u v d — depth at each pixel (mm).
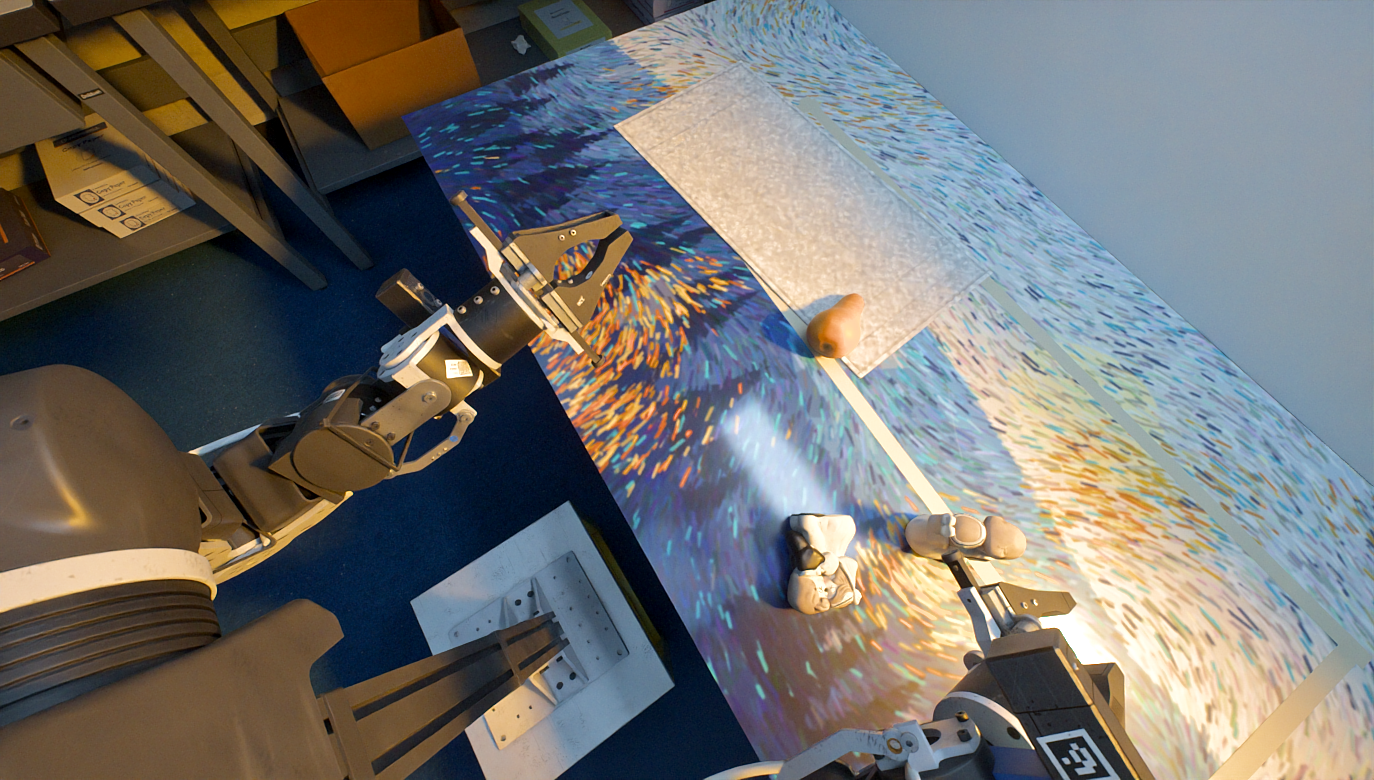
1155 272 694
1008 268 718
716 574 550
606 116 818
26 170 1499
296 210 1704
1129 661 526
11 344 1489
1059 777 193
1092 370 658
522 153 782
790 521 561
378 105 1427
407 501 1338
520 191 753
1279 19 496
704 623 531
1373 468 597
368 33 1544
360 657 1195
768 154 788
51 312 1533
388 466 364
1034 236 742
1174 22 561
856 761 487
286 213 1698
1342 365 577
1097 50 632
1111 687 313
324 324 1538
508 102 825
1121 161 666
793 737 494
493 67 1674
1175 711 510
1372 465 597
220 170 1476
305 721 202
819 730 496
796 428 618
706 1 1836
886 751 229
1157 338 679
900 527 574
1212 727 505
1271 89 523
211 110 1050
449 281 1608
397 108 1462
